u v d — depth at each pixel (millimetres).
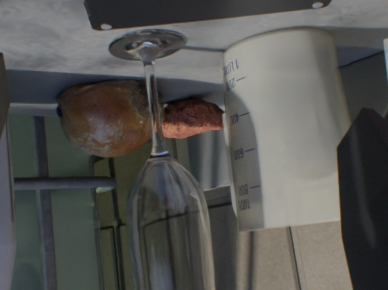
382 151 71
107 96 473
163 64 464
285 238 677
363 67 519
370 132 76
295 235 672
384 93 502
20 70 438
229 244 750
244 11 338
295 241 672
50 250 676
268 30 418
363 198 75
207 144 680
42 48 398
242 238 732
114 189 972
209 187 676
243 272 729
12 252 414
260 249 707
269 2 330
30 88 484
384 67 503
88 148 499
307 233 653
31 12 341
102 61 439
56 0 329
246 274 725
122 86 481
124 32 387
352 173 80
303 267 656
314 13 398
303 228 657
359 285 76
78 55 420
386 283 69
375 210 72
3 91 77
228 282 750
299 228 662
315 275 643
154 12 323
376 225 71
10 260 412
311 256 648
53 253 678
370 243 73
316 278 642
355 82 525
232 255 745
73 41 392
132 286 921
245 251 727
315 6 343
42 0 327
